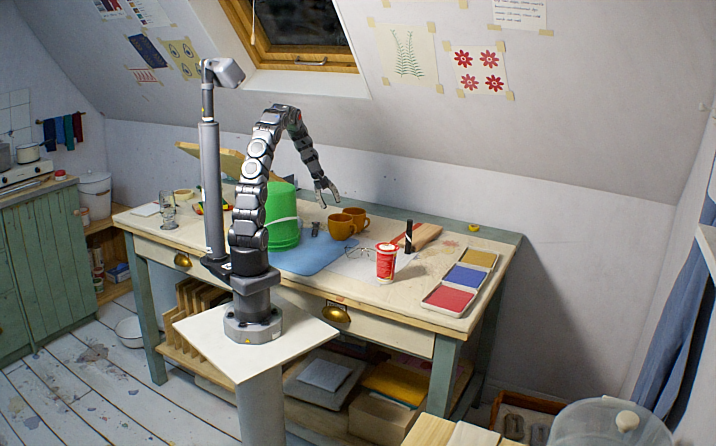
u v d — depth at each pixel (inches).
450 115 65.66
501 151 67.60
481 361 79.08
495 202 73.66
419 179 78.93
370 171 83.02
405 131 73.06
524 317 76.68
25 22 87.49
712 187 40.80
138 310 78.89
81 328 99.08
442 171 76.53
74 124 106.65
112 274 114.75
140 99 99.59
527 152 65.32
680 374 33.25
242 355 45.94
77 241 94.21
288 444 72.56
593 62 47.54
